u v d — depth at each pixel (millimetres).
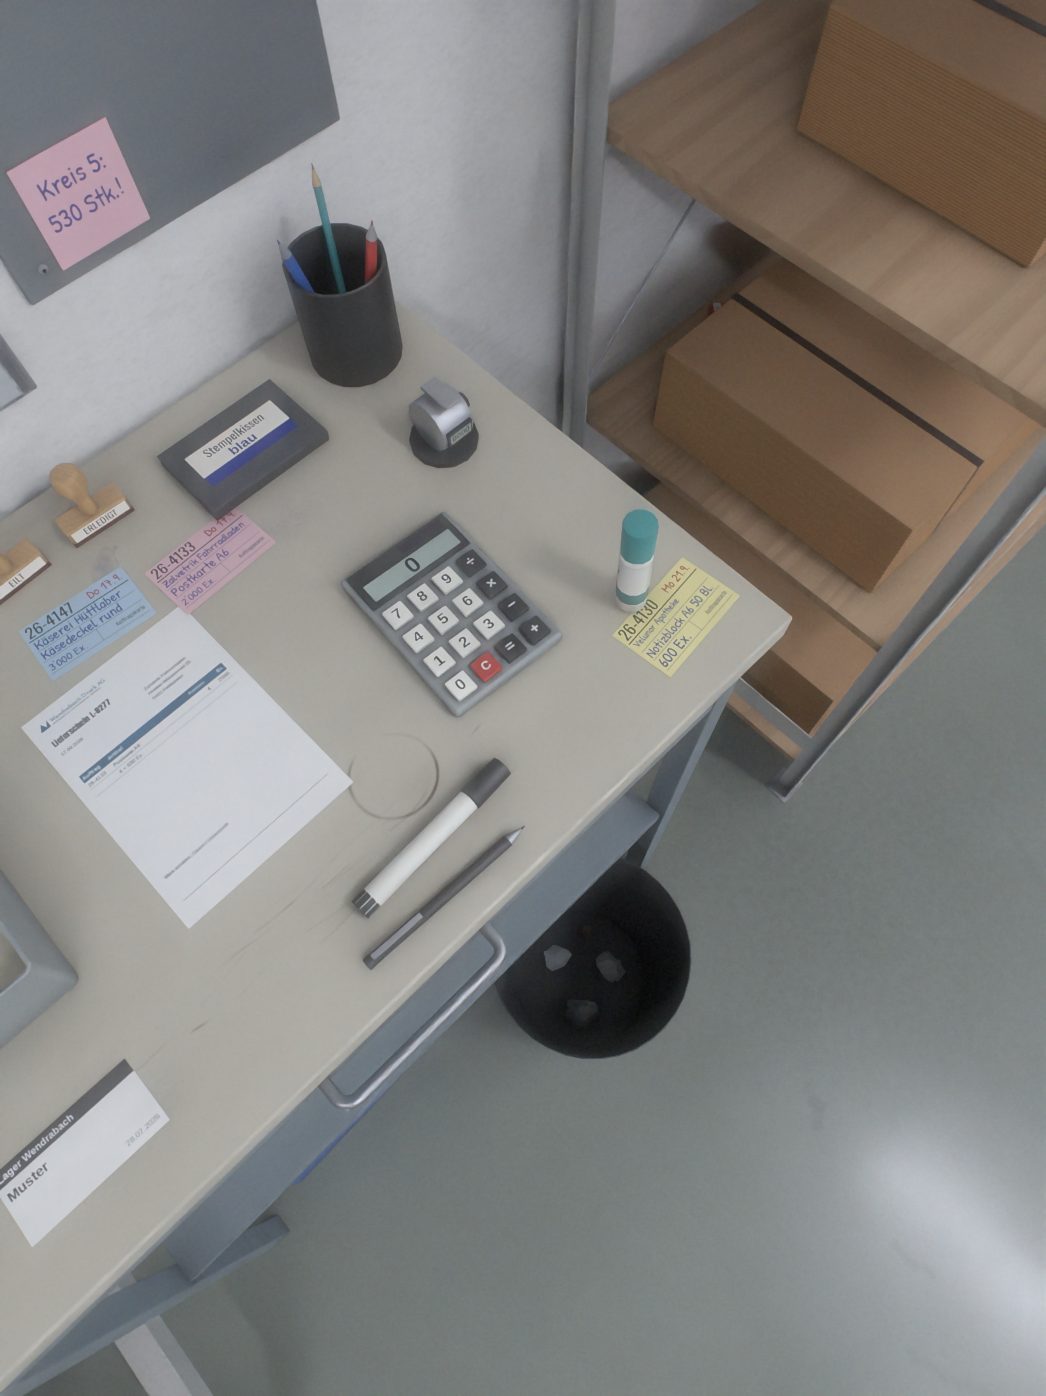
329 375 791
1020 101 735
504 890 620
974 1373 1260
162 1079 575
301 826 640
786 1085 1411
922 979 1471
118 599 716
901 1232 1329
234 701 679
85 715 677
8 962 596
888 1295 1298
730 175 873
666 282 1295
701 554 725
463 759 659
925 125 799
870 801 1592
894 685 1681
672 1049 1435
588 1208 1348
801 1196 1350
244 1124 564
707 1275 1312
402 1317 1297
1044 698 1666
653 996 1375
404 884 623
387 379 803
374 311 736
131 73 596
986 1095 1401
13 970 594
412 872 616
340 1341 1286
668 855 1559
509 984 1355
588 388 1342
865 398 1111
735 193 863
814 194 860
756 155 883
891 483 1060
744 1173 1363
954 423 1093
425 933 609
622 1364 1271
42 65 557
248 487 742
